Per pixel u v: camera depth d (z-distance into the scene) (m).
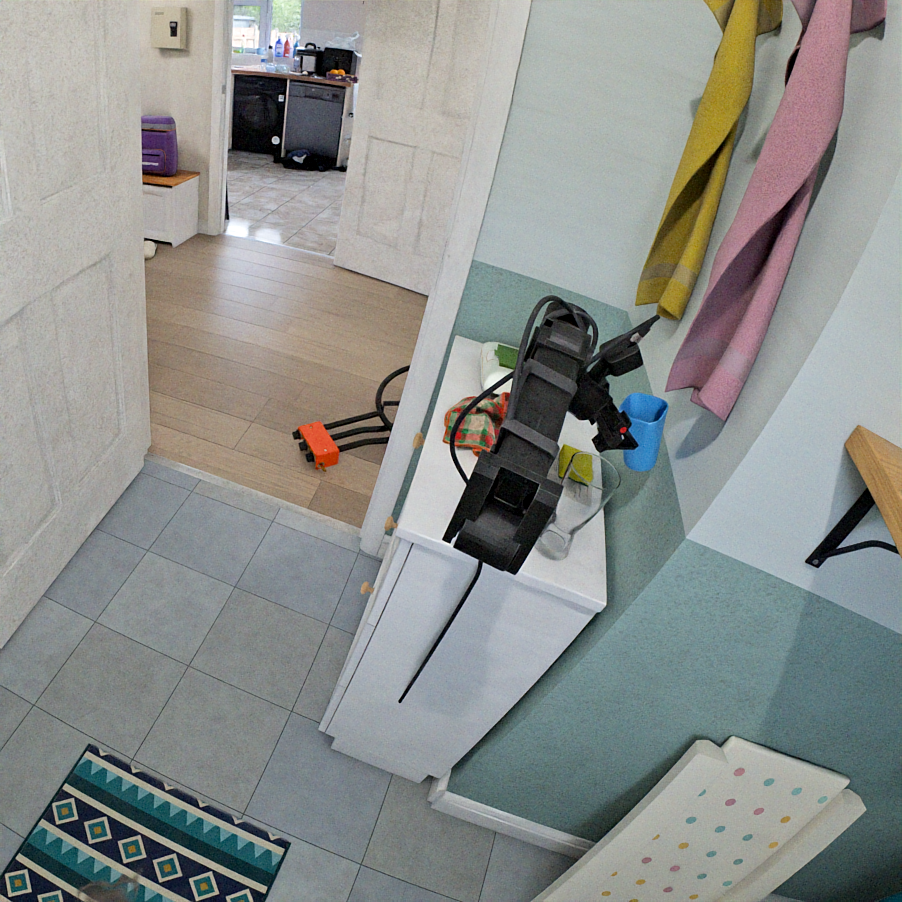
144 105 3.414
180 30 2.910
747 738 0.706
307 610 1.710
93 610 1.691
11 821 1.246
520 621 0.849
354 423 2.358
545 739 0.949
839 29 0.254
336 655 1.602
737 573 0.571
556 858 1.166
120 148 1.307
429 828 1.249
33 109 1.005
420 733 1.181
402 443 1.546
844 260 0.341
